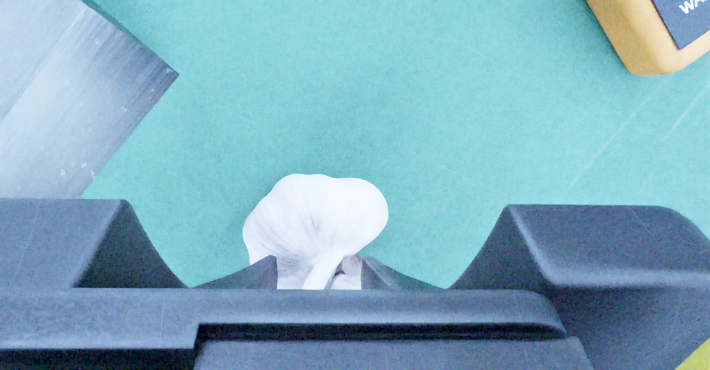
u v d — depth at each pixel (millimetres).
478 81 185
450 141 190
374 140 188
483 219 196
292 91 184
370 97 185
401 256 198
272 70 182
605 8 169
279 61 181
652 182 196
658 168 195
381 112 186
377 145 189
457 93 186
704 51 161
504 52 183
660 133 192
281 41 180
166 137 185
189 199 190
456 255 199
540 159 192
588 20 182
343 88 184
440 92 186
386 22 180
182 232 193
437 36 181
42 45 162
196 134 186
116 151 186
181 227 193
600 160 193
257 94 183
